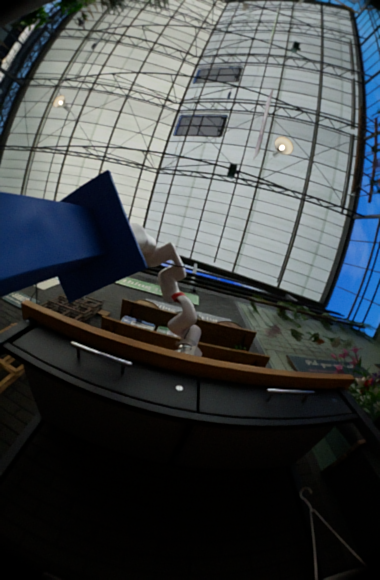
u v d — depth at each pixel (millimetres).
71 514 229
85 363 389
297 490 398
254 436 401
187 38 4101
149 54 4089
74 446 477
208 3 3035
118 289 2223
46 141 4383
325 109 3812
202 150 5608
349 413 382
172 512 346
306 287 5168
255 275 5691
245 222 5548
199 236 6146
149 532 257
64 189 5323
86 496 312
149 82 4743
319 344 1953
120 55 3806
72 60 3208
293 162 4674
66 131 4536
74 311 1298
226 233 5815
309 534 211
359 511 223
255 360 1173
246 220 5476
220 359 1170
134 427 395
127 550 178
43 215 181
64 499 267
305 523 259
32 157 4391
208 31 3983
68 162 5025
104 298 1869
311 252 4935
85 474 389
